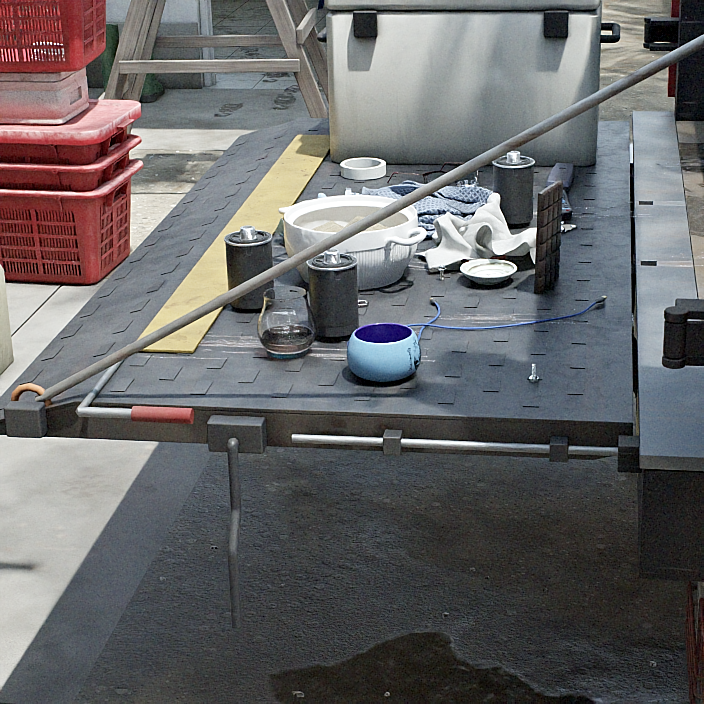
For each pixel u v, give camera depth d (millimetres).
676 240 2931
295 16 6137
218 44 6242
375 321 2578
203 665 3002
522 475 3719
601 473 3718
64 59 4933
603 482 3674
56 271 5075
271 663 3002
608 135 3681
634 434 3914
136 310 2675
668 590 3212
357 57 3415
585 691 2887
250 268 2595
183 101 7559
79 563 3383
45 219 5003
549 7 3316
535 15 3327
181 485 3719
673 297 2644
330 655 3022
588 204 3164
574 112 2045
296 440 2249
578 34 3324
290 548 3420
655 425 2169
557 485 3666
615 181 3315
